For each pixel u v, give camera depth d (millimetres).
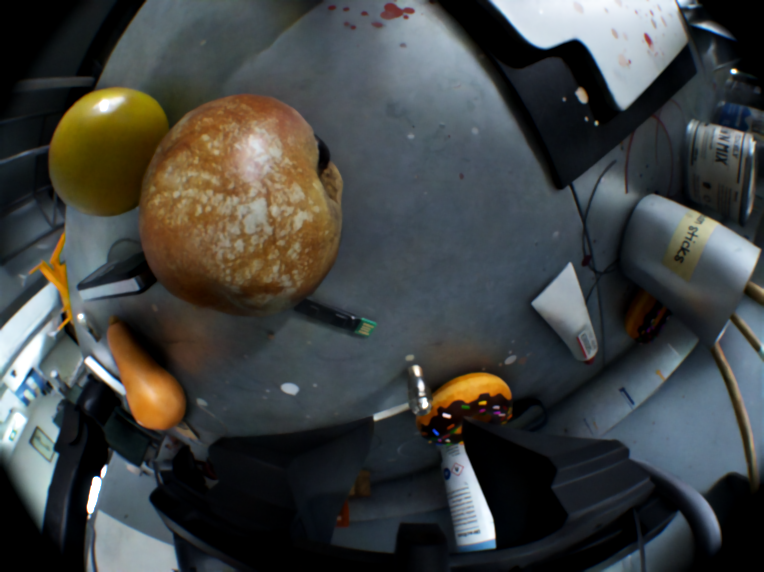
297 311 141
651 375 183
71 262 96
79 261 98
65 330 1088
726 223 117
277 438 60
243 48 63
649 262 109
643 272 119
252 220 60
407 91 87
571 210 122
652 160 98
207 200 52
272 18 57
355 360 173
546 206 120
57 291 876
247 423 227
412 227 123
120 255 107
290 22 60
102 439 124
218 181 52
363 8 60
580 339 155
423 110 92
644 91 65
